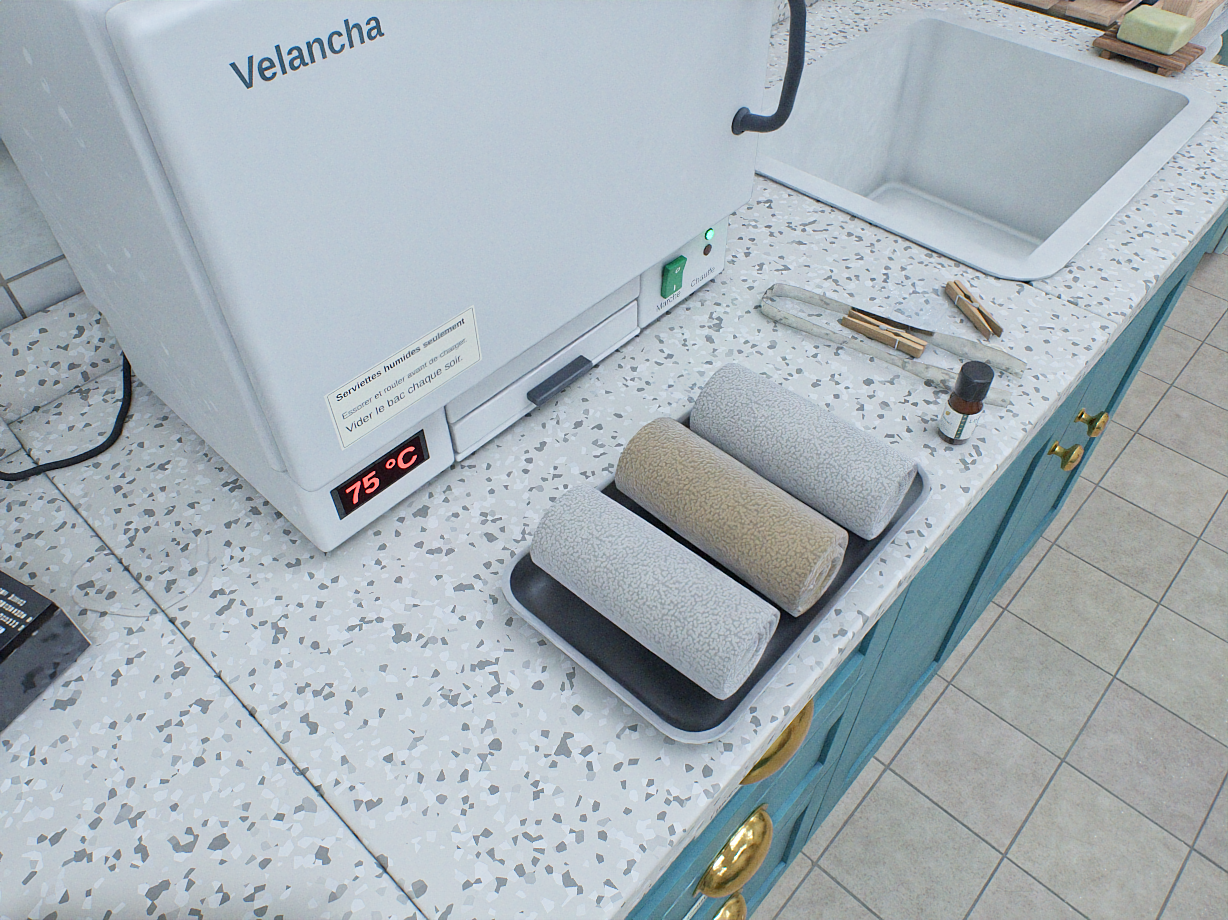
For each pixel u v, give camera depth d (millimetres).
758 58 651
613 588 536
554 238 583
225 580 609
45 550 627
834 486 592
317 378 493
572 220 587
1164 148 970
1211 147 983
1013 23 1207
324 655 569
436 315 537
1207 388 2022
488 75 475
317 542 598
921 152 1319
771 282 826
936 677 1545
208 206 397
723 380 641
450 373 573
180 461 683
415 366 545
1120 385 1371
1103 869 1330
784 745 587
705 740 509
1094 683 1535
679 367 749
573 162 559
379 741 530
